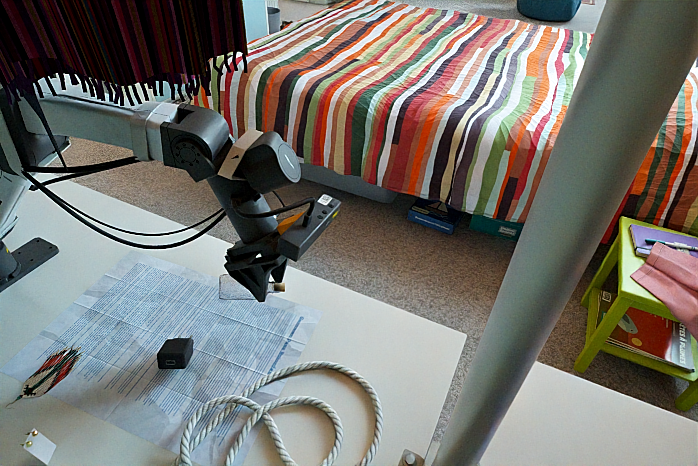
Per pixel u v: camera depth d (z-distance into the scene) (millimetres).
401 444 598
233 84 1766
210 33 368
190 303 773
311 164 1772
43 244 860
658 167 1280
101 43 323
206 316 752
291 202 1949
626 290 1093
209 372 671
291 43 1974
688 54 183
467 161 1491
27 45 325
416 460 557
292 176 565
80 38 316
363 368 686
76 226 921
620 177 223
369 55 1907
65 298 771
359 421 621
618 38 189
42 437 555
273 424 602
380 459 581
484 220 1793
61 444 580
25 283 795
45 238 889
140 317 746
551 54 2007
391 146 1578
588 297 1508
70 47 320
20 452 569
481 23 2376
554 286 277
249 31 3074
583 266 269
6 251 775
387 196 1880
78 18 309
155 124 522
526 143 1406
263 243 585
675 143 1261
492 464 580
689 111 1297
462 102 1554
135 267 835
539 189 259
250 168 557
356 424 617
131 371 667
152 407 625
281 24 4028
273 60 1820
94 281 805
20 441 580
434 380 674
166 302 773
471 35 2191
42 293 778
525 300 293
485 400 376
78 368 667
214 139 543
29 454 568
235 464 570
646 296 1080
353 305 783
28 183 637
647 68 187
